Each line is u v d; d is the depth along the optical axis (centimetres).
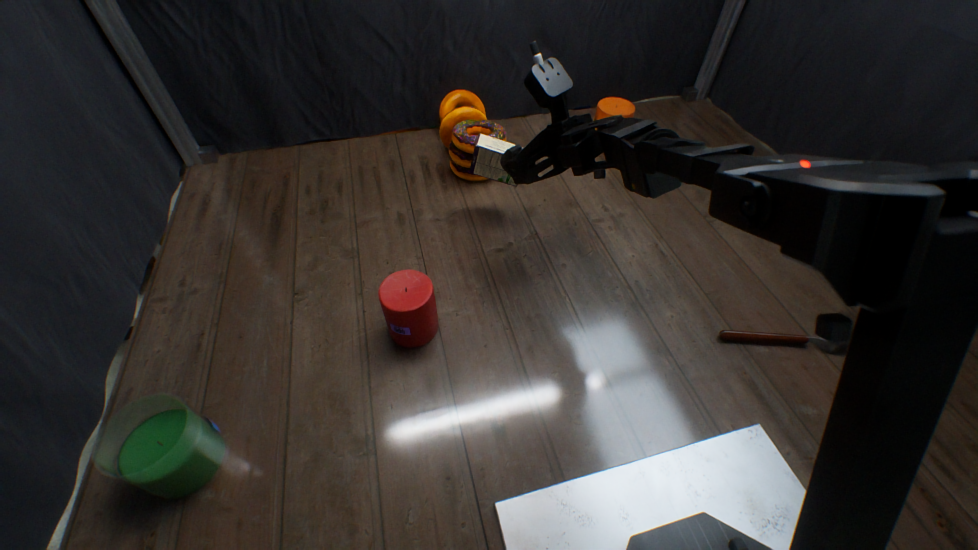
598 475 48.7
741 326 63.7
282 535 45.1
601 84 103.5
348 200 81.5
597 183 86.3
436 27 84.2
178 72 78.4
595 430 53.0
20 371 43.9
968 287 18.5
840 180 18.5
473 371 58.1
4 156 47.5
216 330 61.8
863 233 19.2
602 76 102.0
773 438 52.7
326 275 69.0
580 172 54.6
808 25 82.0
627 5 91.1
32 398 45.0
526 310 65.0
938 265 17.8
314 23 78.4
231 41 77.3
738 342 61.8
